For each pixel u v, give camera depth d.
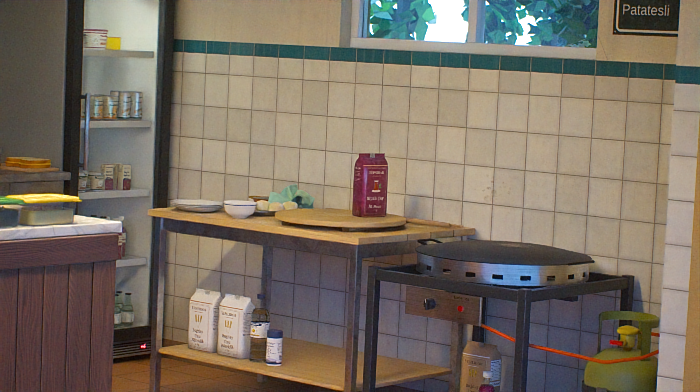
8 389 5.514
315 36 7.886
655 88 6.800
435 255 6.627
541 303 7.167
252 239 7.170
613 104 6.921
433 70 7.474
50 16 8.018
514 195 7.233
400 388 7.647
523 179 7.202
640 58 6.837
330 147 7.852
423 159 7.524
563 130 7.072
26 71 8.137
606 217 6.959
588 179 7.005
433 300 6.555
